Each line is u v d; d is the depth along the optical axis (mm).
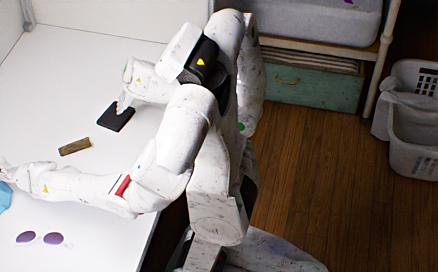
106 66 2204
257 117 1635
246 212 1594
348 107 2940
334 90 2875
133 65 1654
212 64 1286
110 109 2037
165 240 2560
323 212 2658
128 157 1926
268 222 2622
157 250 2528
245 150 1621
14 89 2123
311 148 2897
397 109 2747
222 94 1339
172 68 1238
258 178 1674
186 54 1245
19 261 1681
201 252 1781
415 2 3433
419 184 2762
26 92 2113
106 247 1712
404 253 2527
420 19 3548
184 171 1183
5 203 1799
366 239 2570
